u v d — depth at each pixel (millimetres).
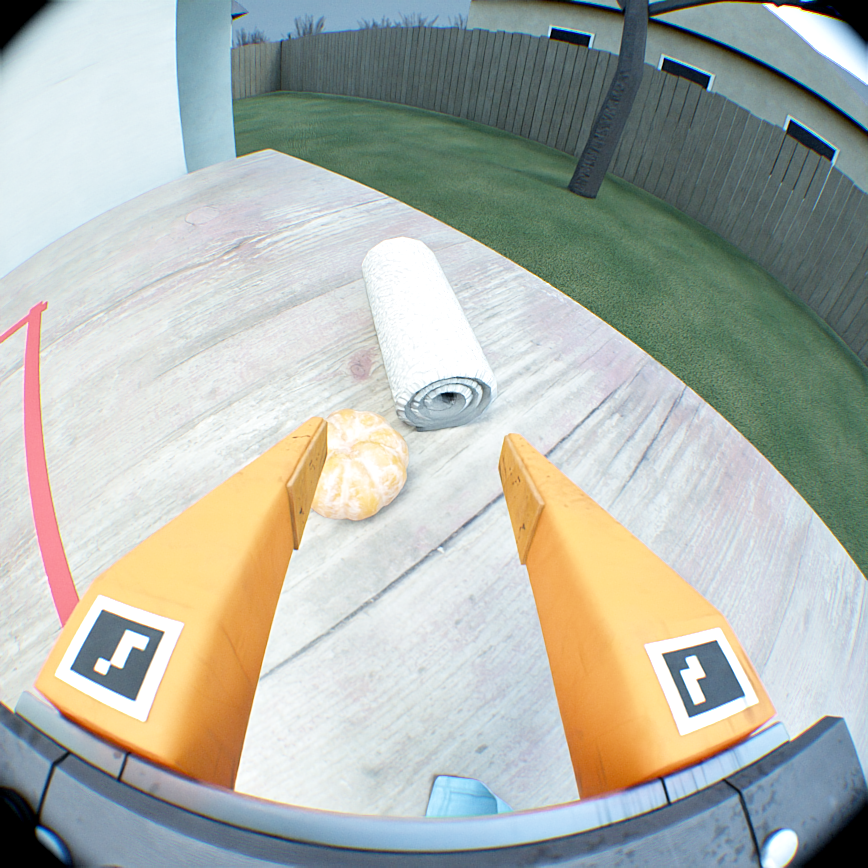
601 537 71
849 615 180
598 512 80
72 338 275
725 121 2504
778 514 240
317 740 141
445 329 231
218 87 2061
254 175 522
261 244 378
